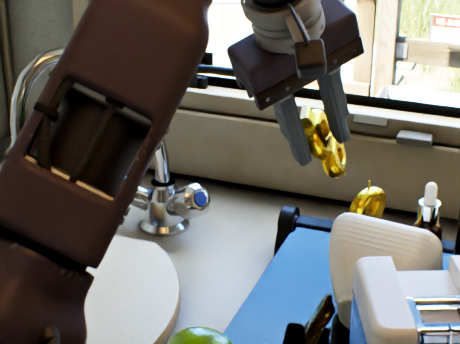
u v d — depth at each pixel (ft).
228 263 3.487
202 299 3.273
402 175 3.713
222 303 3.250
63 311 1.520
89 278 1.554
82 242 1.477
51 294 1.499
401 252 2.684
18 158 1.484
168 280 3.239
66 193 1.484
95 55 1.523
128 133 1.559
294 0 2.658
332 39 2.797
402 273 2.468
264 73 2.755
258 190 4.019
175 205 3.558
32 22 4.152
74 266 1.521
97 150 1.530
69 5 4.051
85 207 1.485
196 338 2.401
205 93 3.916
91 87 1.521
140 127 1.578
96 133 1.517
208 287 3.341
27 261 1.461
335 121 3.071
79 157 1.522
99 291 3.179
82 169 1.508
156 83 1.532
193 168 4.042
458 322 2.269
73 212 1.481
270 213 3.834
